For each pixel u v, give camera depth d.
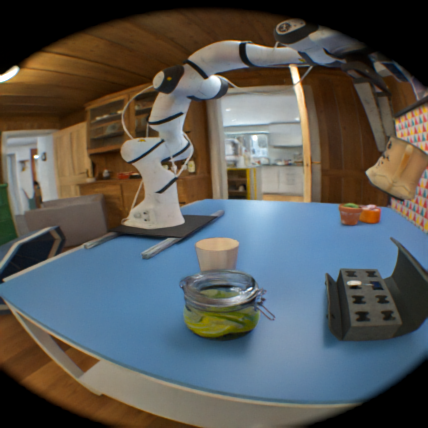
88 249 0.712
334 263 0.539
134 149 0.726
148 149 0.748
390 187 0.243
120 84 2.095
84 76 1.617
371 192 2.012
